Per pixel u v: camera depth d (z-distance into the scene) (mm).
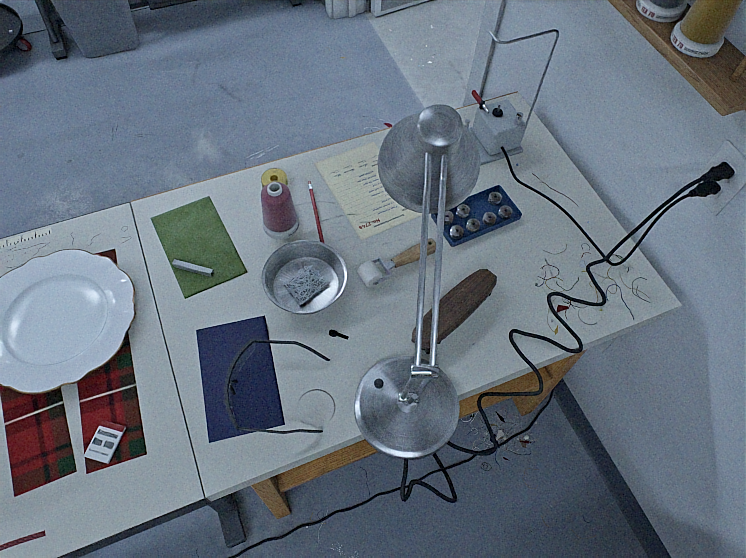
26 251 1065
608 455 1557
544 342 997
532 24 1269
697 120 943
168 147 2210
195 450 889
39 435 894
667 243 1097
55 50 2409
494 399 1401
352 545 1519
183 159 2182
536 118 1272
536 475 1621
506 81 1441
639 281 1064
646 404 1325
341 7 2590
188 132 2252
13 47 2479
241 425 909
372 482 1601
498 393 982
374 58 2500
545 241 1105
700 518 1272
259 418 916
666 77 974
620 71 1068
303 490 1586
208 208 1123
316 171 1180
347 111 2332
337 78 2430
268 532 1530
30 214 2035
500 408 1718
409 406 885
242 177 1167
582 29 1127
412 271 1063
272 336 990
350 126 2290
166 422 910
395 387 927
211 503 1376
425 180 663
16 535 823
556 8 1178
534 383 1425
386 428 894
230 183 1158
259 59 2478
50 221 2022
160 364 959
